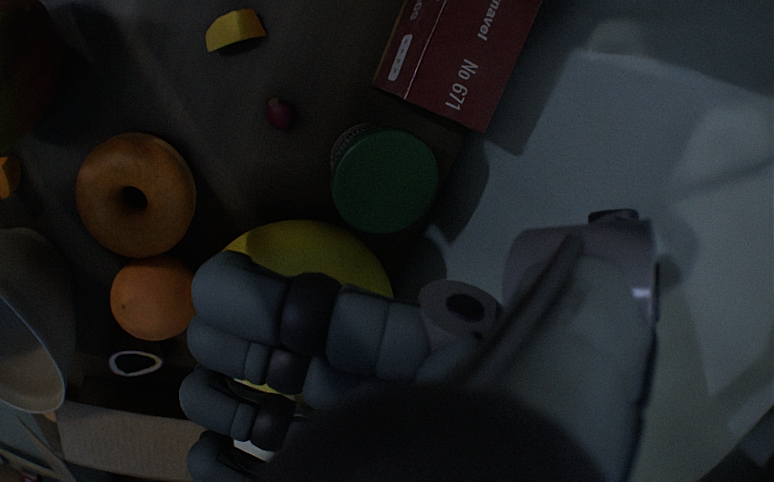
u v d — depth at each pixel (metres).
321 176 0.263
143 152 0.177
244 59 0.198
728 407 0.086
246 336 0.050
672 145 0.133
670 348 0.120
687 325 0.115
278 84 0.215
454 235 0.289
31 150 0.166
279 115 0.209
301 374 0.059
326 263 0.211
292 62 0.210
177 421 0.253
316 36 0.204
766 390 0.071
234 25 0.167
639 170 0.150
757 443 0.065
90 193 0.172
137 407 0.297
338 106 0.237
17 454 0.604
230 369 0.058
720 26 0.097
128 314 0.196
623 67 0.161
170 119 0.202
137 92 0.183
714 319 0.103
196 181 0.233
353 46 0.215
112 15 0.147
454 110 0.187
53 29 0.108
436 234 0.313
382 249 0.320
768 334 0.077
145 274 0.206
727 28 0.093
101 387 0.290
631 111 0.156
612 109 0.168
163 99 0.193
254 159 0.239
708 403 0.095
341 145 0.227
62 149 0.179
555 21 0.215
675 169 0.131
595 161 0.177
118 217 0.195
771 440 0.059
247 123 0.223
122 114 0.187
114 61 0.165
